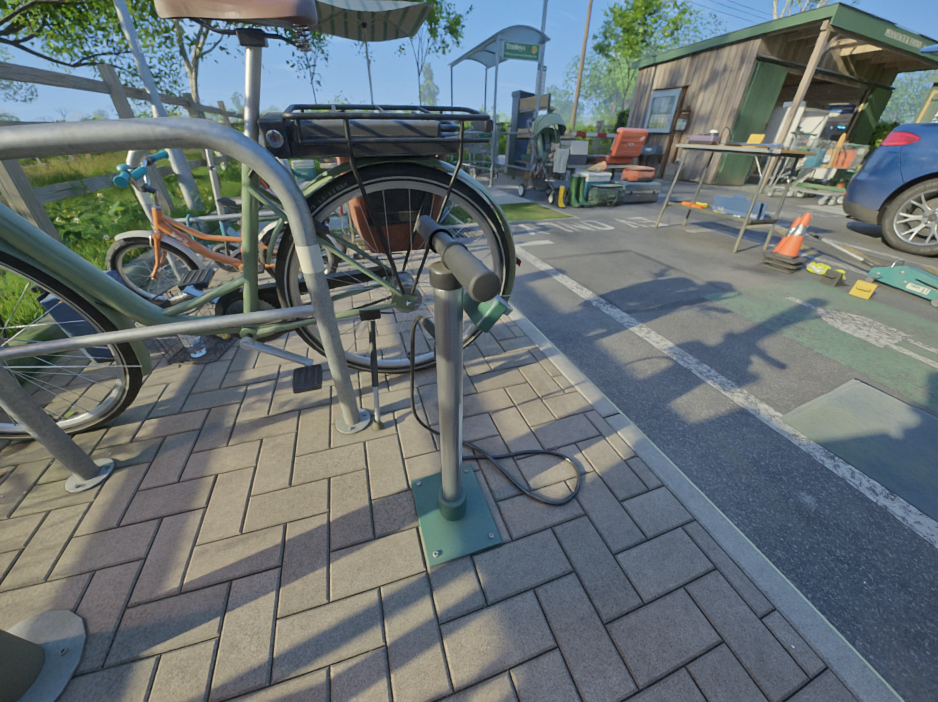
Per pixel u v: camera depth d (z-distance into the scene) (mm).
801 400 1097
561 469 873
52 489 794
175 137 522
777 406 1073
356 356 1110
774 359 1308
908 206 2723
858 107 6943
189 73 7114
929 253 2625
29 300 1476
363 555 687
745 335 1471
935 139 2475
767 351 1359
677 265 2288
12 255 612
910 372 1233
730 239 2948
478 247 2597
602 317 1606
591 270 2173
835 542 694
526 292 1855
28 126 461
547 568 668
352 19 4491
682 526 741
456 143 716
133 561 666
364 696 503
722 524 739
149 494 793
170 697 490
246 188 687
